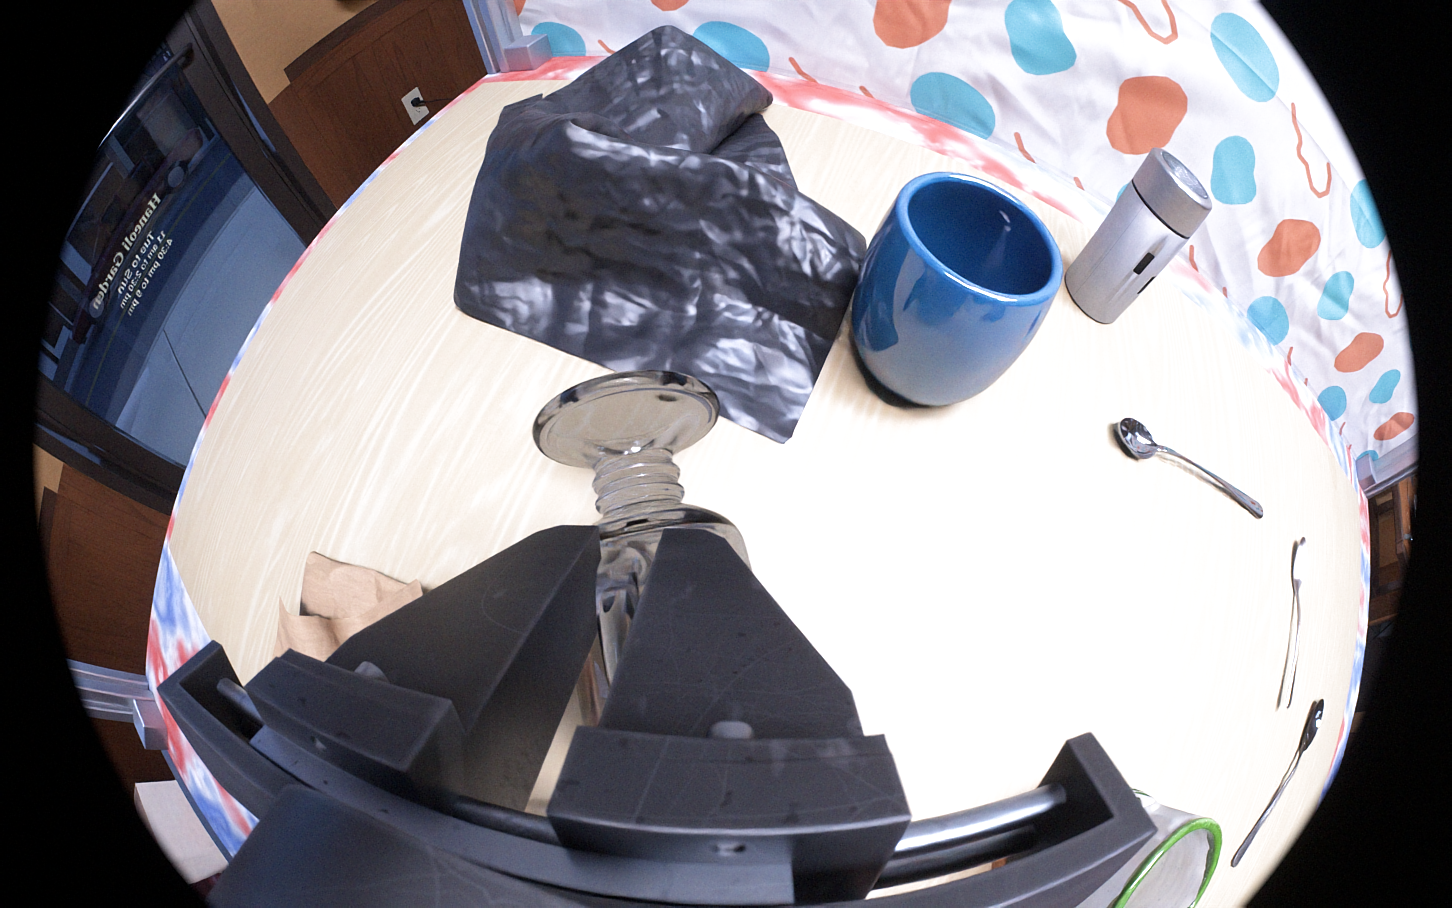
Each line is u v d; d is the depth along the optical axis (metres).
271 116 0.544
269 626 0.184
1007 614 0.188
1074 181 0.302
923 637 0.187
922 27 0.251
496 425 0.227
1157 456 0.212
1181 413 0.222
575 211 0.204
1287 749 0.105
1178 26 0.108
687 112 0.256
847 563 0.200
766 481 0.214
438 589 0.081
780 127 0.312
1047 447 0.216
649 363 0.233
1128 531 0.197
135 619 0.427
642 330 0.242
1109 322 0.242
